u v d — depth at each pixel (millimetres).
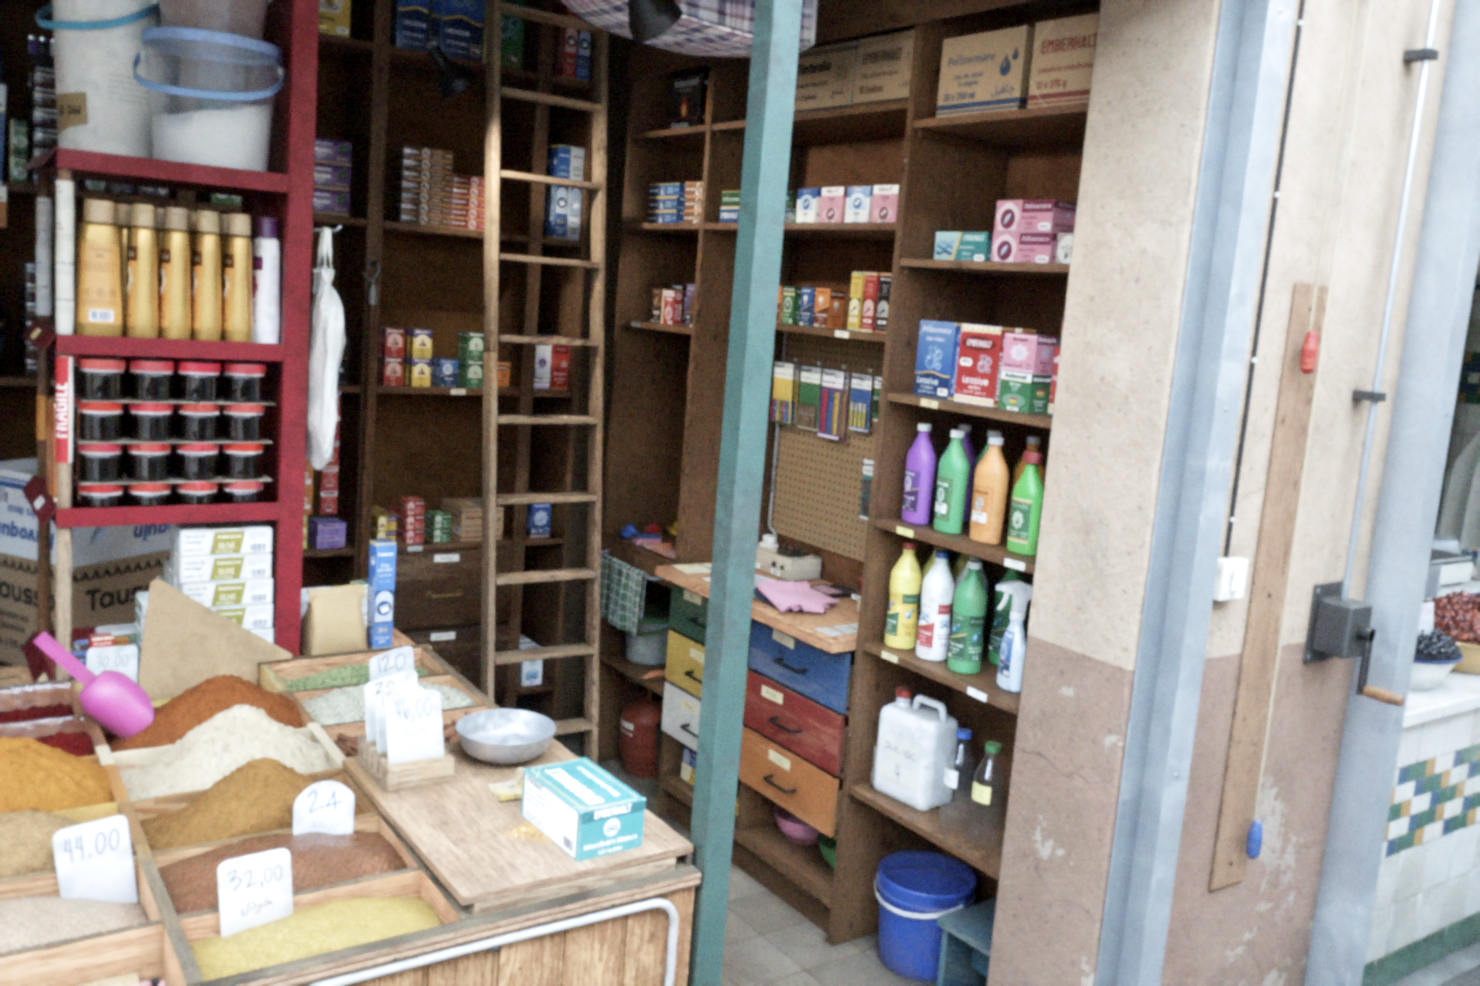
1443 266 2672
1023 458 2866
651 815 1941
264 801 1848
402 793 1948
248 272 2449
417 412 4276
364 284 3804
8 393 3566
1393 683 2773
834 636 3264
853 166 3775
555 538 4322
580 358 4617
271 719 2085
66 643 2357
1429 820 3368
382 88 3732
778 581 3611
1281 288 2445
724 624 1795
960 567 3294
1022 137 3061
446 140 4181
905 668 3342
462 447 4392
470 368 4069
